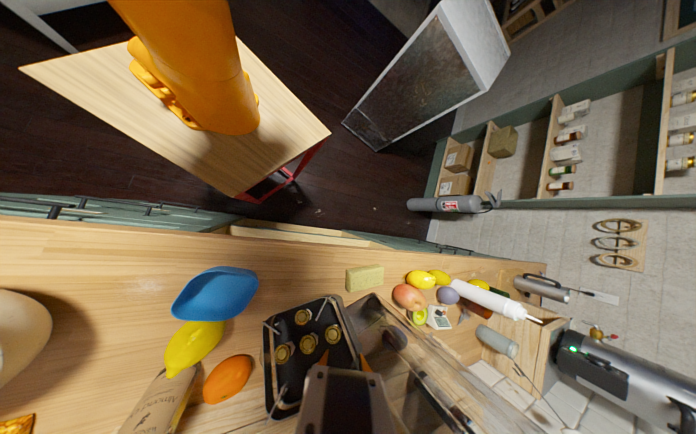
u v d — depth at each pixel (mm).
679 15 902
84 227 196
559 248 1030
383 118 1082
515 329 618
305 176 1209
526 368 570
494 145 1350
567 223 1032
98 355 204
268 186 1097
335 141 1308
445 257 534
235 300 259
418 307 371
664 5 962
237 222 739
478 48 657
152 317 225
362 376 112
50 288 186
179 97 232
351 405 95
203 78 200
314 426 89
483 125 1483
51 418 190
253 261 279
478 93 728
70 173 728
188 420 232
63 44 662
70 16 711
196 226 384
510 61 1653
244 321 276
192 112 261
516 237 1218
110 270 206
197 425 228
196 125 299
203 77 198
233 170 336
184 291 212
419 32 624
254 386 287
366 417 91
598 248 911
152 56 188
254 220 964
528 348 579
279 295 300
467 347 623
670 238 758
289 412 153
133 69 262
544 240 1094
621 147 944
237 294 263
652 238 793
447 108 846
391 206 1609
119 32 776
